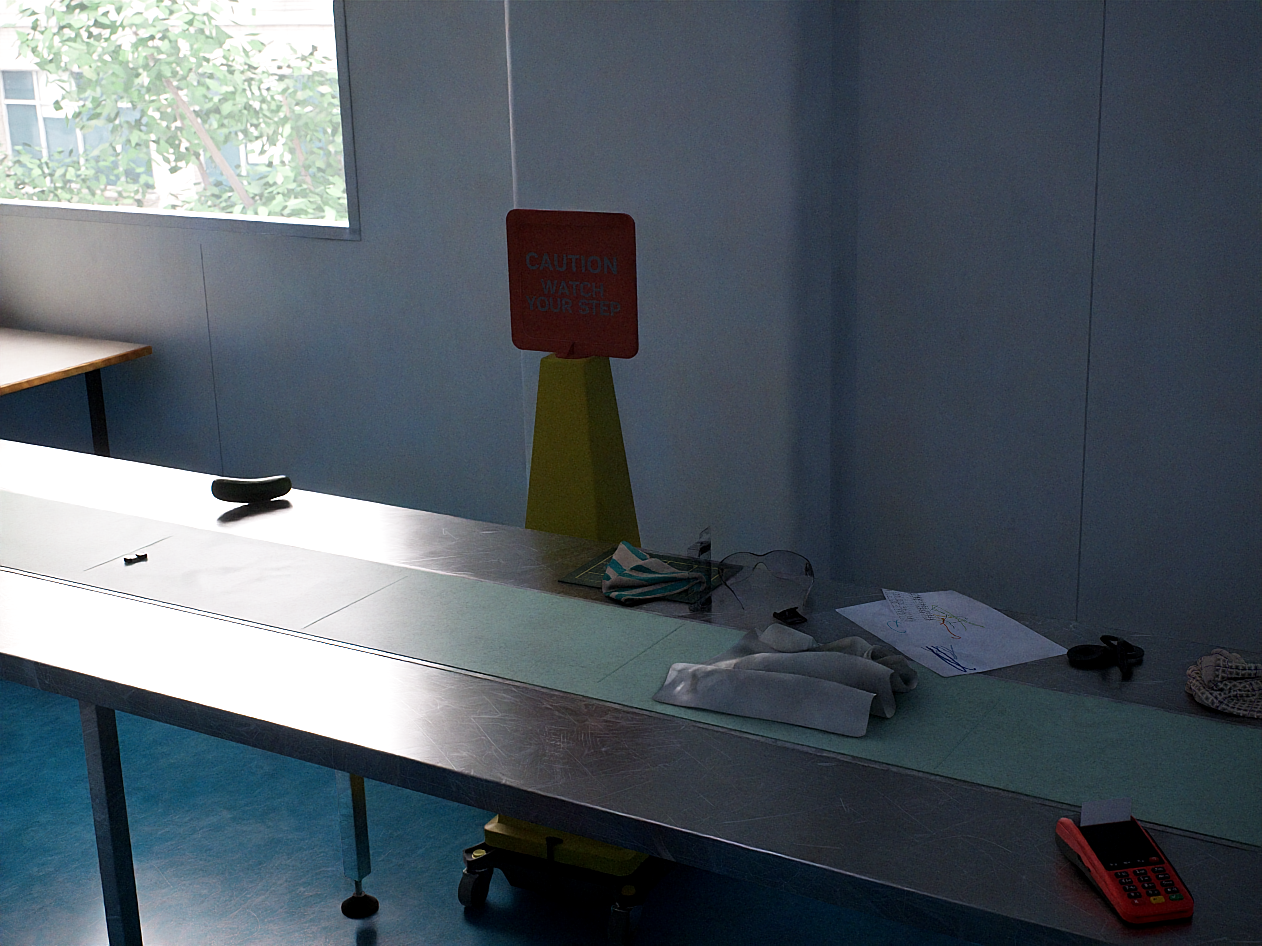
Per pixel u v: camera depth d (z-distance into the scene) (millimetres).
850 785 2080
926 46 3354
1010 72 3283
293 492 3294
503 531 3034
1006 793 2047
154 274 4597
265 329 4441
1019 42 3260
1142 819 1975
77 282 4758
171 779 3875
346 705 2347
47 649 2572
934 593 2687
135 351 4564
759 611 2633
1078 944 1762
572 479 3112
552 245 3080
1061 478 3435
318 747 2266
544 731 2250
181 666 2494
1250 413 3213
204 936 3246
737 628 2568
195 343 4583
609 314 3064
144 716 2433
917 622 2568
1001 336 3425
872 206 3496
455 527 3063
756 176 3401
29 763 3975
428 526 3073
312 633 2596
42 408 4967
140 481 3394
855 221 3523
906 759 2138
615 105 3524
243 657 2520
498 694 2367
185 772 3907
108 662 2517
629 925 3157
